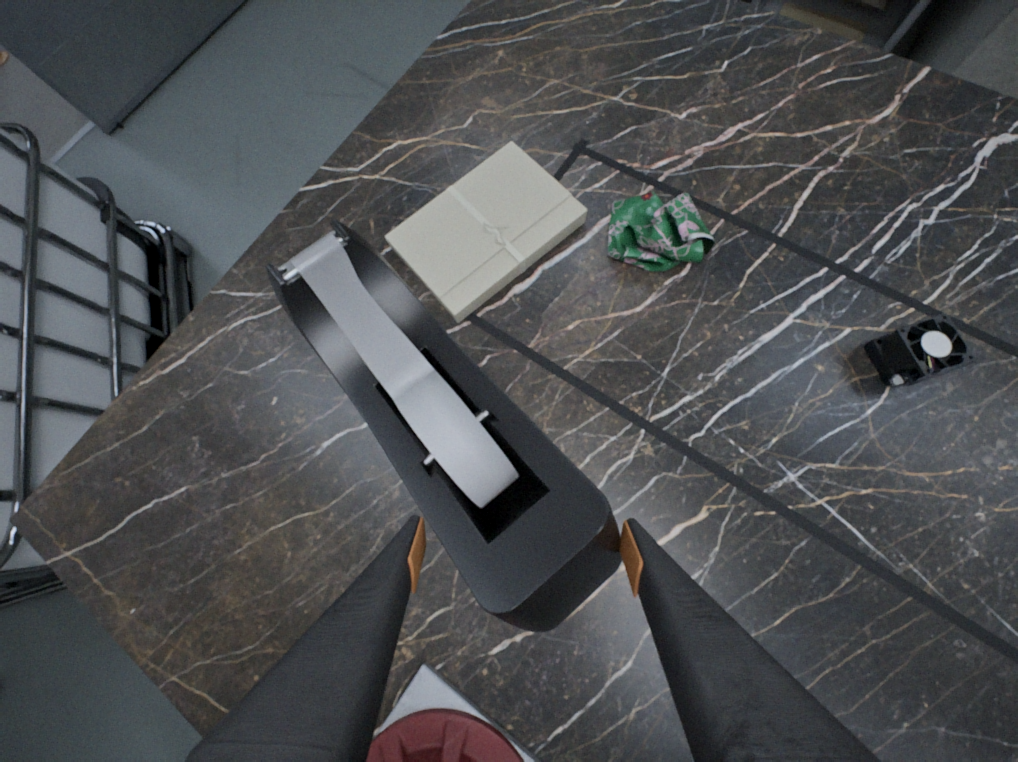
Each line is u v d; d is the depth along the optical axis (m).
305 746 0.081
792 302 0.530
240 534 0.518
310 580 0.496
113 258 1.226
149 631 0.497
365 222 0.624
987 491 0.453
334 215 0.633
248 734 0.082
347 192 0.642
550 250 0.582
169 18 1.767
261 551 0.510
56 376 0.995
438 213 0.580
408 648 0.466
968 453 0.465
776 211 0.566
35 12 1.460
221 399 0.569
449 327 0.566
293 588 0.495
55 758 1.181
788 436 0.488
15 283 0.967
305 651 0.099
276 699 0.089
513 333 0.555
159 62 1.819
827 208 0.560
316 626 0.106
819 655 0.428
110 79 1.717
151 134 1.797
